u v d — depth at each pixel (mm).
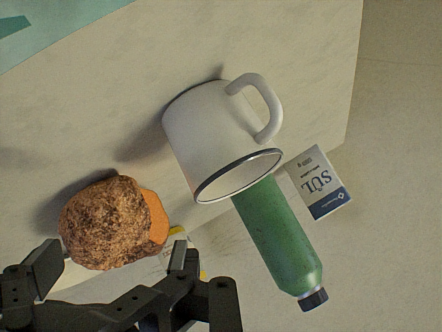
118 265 433
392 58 819
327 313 747
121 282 876
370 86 820
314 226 792
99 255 350
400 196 757
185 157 309
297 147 649
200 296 158
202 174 296
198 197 334
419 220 736
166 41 246
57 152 299
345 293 746
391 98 803
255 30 283
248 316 787
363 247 757
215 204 731
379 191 771
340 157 807
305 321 755
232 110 306
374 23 847
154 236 429
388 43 828
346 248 765
